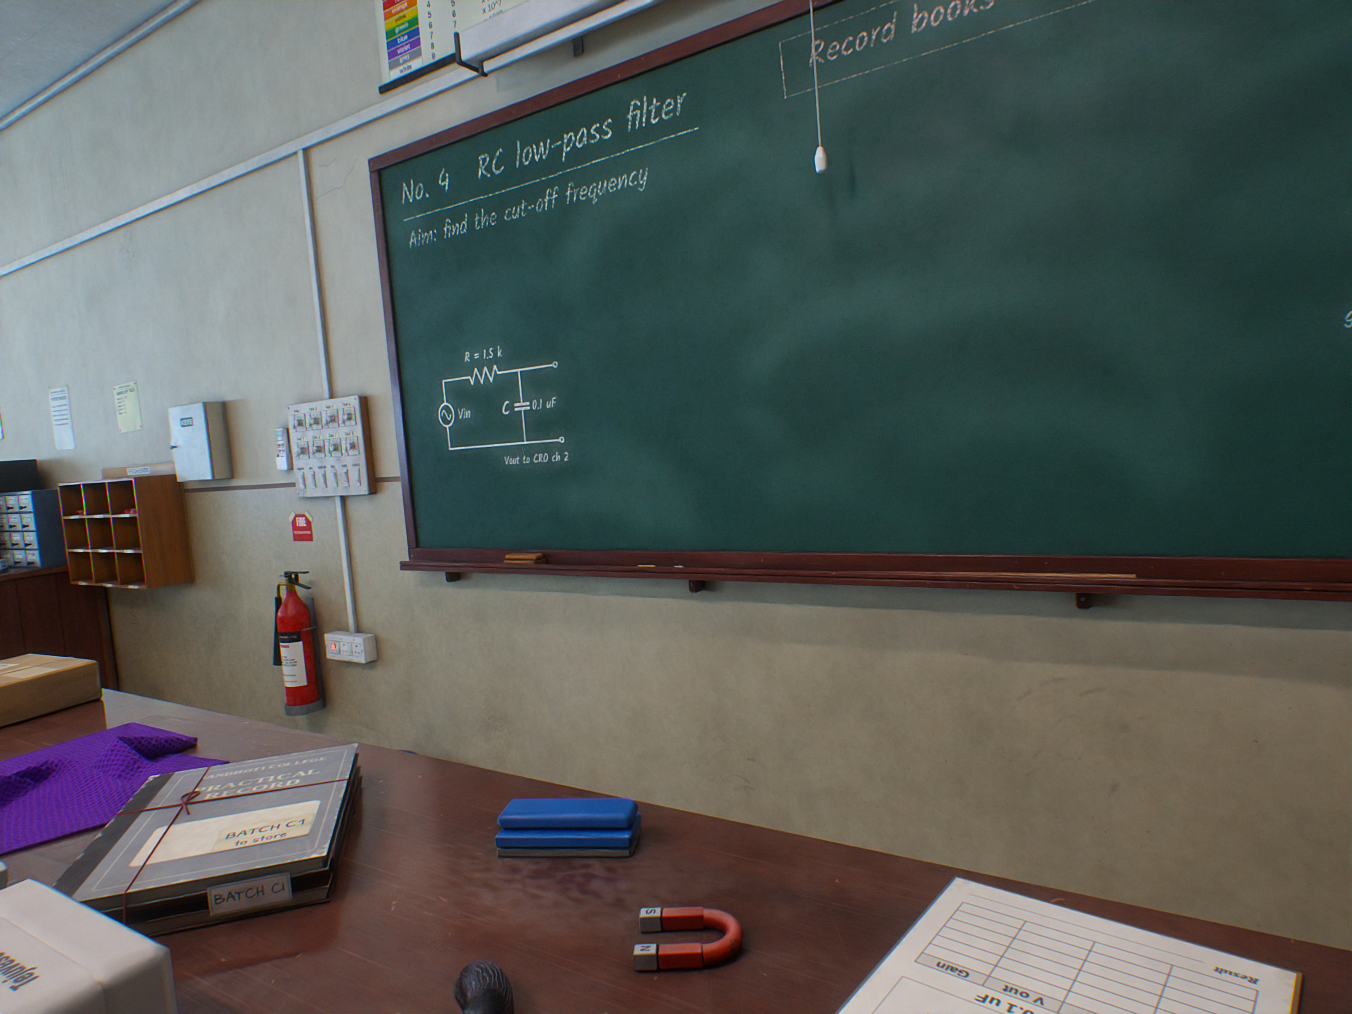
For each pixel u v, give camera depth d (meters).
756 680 2.140
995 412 1.737
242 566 3.373
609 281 2.228
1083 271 1.623
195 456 3.312
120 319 3.693
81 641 3.930
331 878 0.701
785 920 0.613
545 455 2.412
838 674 2.016
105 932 0.485
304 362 3.014
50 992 0.434
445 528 2.671
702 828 0.765
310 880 0.699
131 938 0.476
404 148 2.577
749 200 1.985
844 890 0.646
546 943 0.608
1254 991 0.499
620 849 0.723
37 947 0.475
